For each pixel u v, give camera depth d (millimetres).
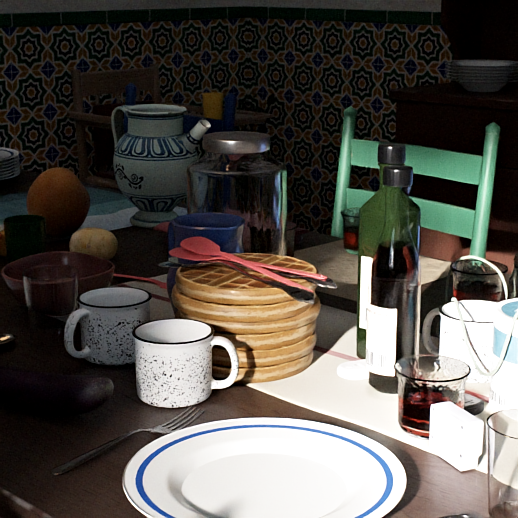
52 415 1213
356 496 996
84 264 1653
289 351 1319
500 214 3309
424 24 3924
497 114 3259
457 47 3661
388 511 956
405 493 1032
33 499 1020
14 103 3831
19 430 1174
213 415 1213
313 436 1118
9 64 3790
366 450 1082
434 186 3461
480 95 3320
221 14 4421
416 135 3480
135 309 1353
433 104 3414
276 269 1347
